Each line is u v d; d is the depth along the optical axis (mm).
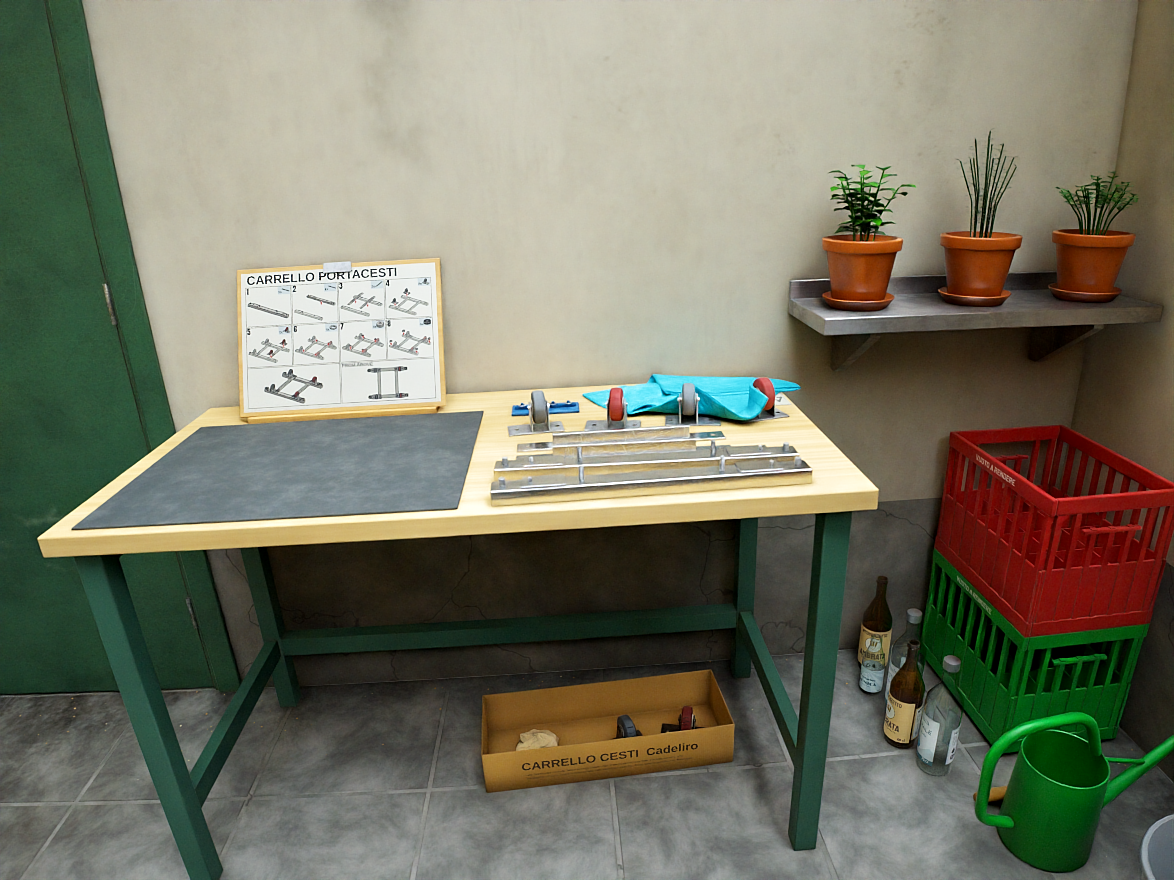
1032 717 1598
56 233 1535
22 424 1679
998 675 1619
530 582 1903
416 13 1433
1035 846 1352
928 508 1894
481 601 1914
